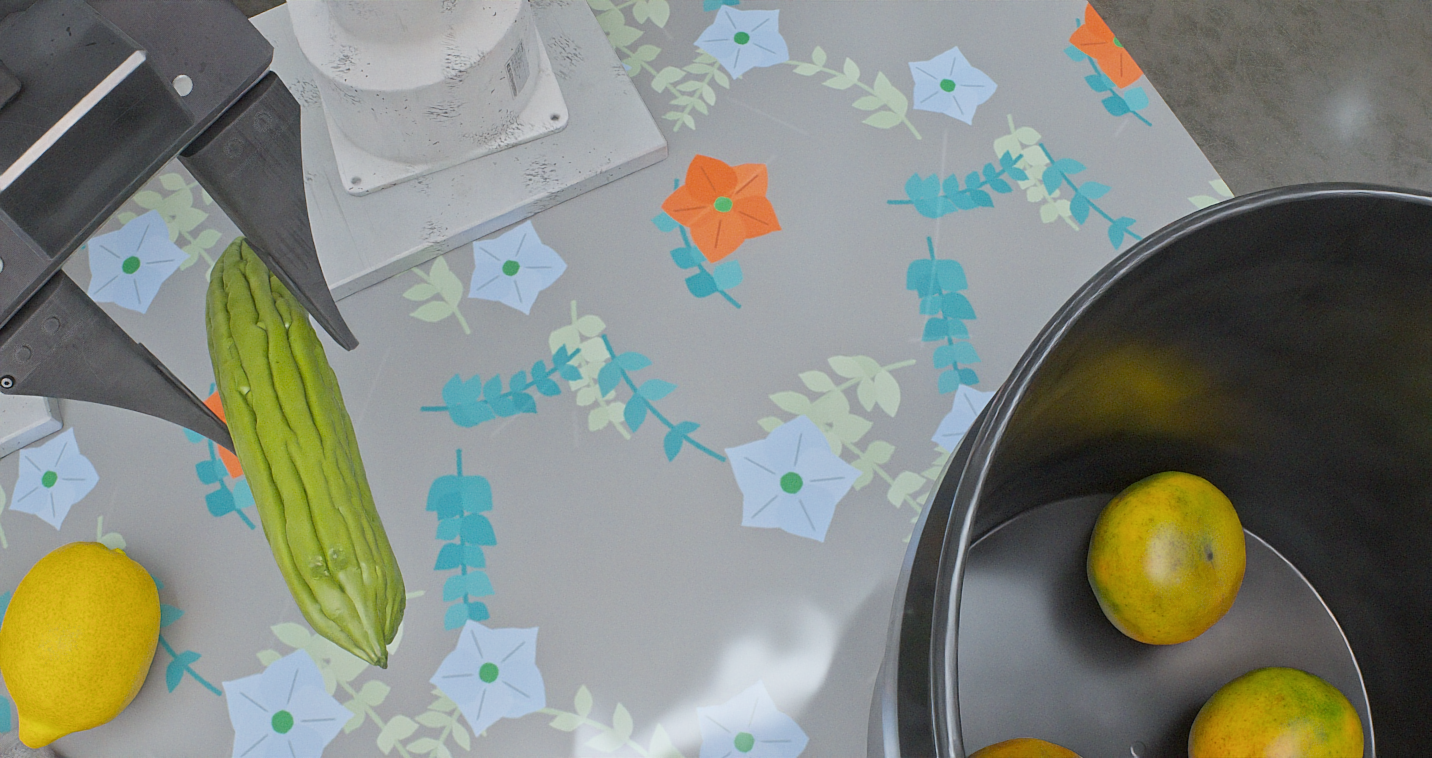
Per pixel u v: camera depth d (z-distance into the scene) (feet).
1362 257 1.223
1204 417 1.633
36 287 0.938
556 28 2.196
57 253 0.696
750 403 1.978
